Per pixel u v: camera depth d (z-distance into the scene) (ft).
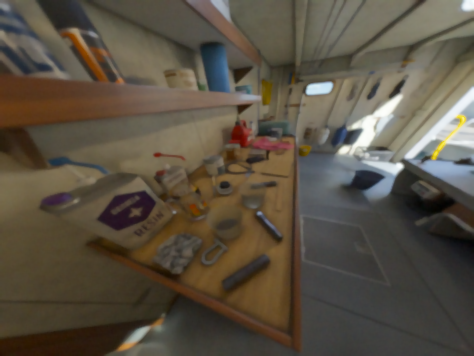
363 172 5.787
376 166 7.406
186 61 1.972
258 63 3.069
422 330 2.264
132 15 1.201
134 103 0.861
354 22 3.378
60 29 0.735
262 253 1.117
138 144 1.553
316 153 9.724
